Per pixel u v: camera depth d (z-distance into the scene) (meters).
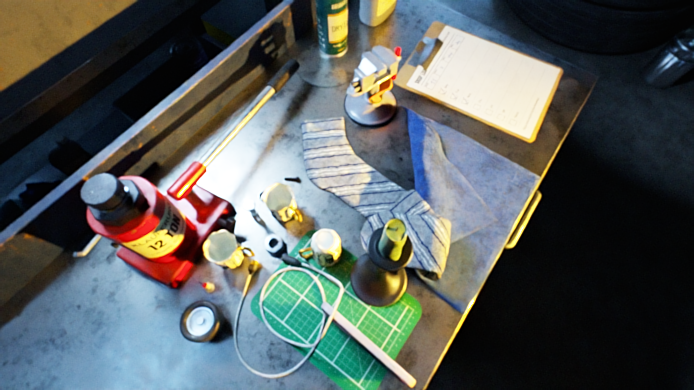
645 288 1.497
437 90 0.790
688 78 1.993
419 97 0.787
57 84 0.801
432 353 0.564
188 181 0.587
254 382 0.546
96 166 0.594
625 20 1.843
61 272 0.617
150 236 0.507
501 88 0.793
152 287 0.606
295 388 0.542
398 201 0.656
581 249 1.568
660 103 1.918
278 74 0.719
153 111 0.643
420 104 0.778
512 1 2.156
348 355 0.559
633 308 1.462
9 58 0.706
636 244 1.579
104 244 0.639
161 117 0.647
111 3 0.802
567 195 1.681
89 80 0.852
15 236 0.545
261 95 0.692
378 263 0.442
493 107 0.770
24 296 0.600
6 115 0.754
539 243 1.579
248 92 0.790
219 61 0.696
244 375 0.550
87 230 0.650
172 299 0.598
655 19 1.842
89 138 1.545
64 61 0.787
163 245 0.544
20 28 0.695
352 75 0.813
